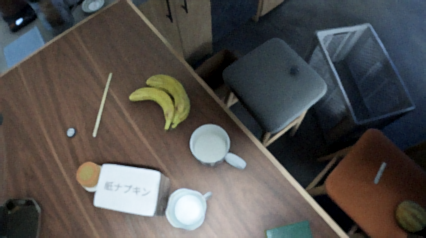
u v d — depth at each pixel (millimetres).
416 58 1849
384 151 883
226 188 615
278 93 1030
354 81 1781
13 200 591
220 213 585
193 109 725
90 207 599
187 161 653
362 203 799
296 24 2063
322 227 553
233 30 2057
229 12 1746
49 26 943
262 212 581
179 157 659
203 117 712
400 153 876
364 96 1693
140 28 881
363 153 888
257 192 606
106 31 883
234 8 1753
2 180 633
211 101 735
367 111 1660
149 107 733
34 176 639
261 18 2108
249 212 583
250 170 634
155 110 728
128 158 662
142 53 828
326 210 1371
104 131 702
